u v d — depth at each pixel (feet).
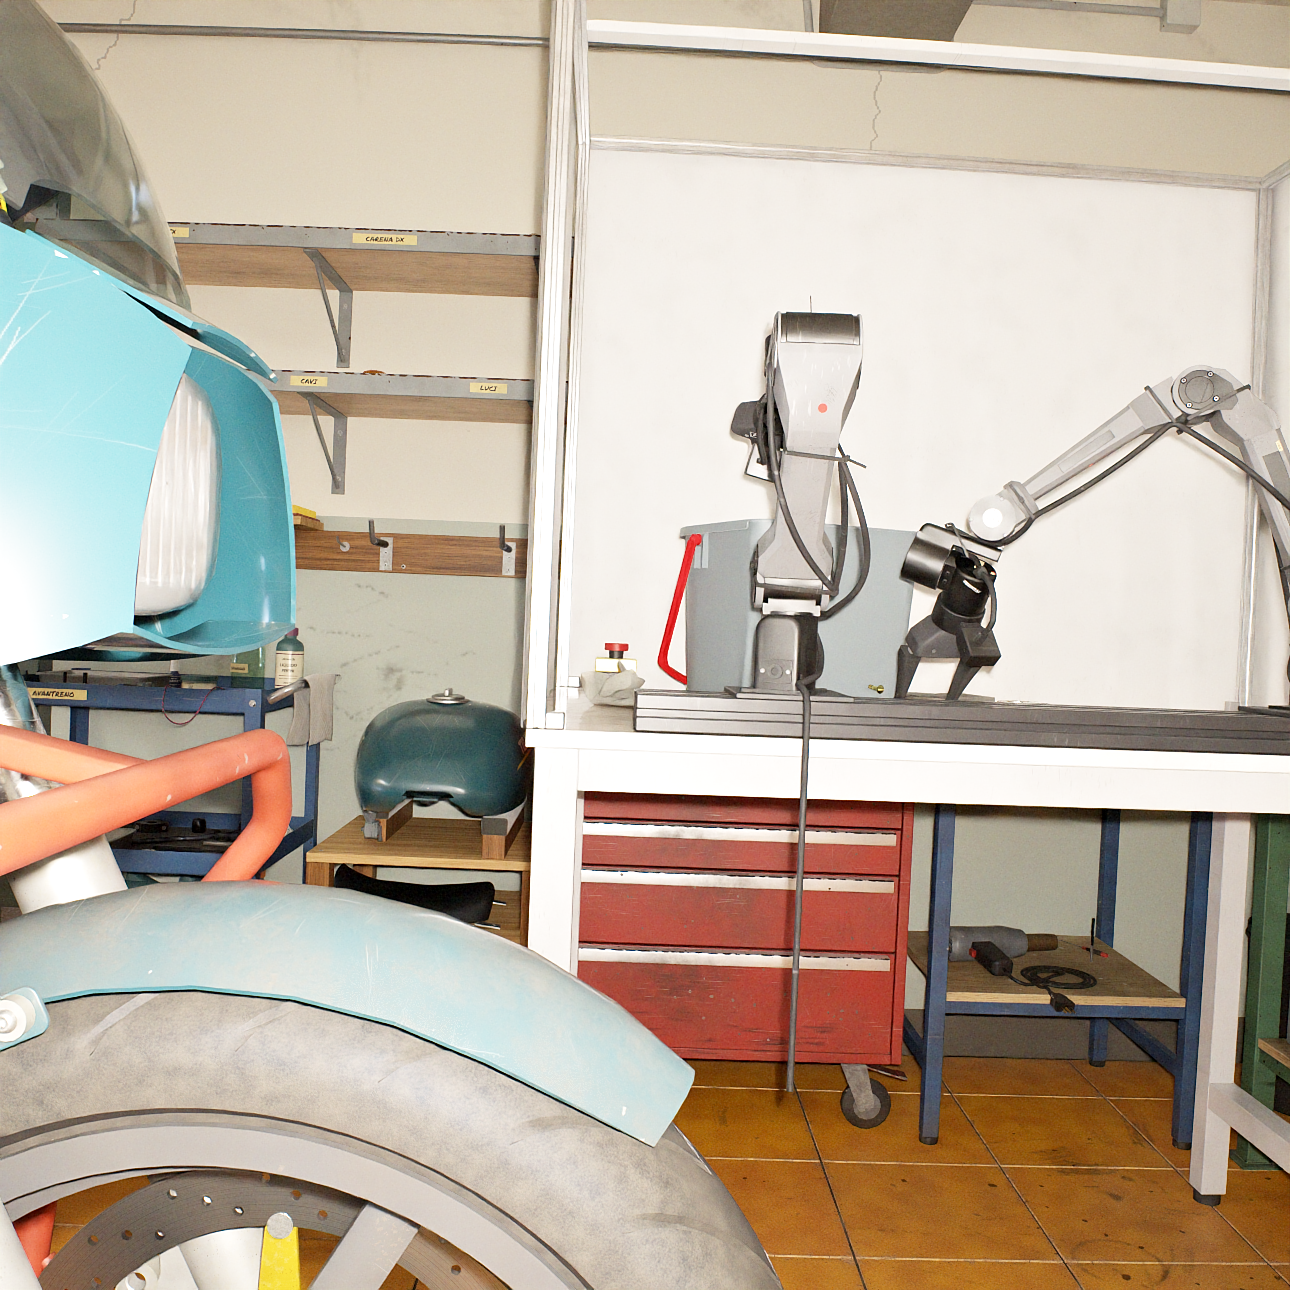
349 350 8.806
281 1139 1.710
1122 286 6.744
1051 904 8.969
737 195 6.656
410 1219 1.854
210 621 2.207
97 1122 1.722
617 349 6.655
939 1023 7.383
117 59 8.762
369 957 1.736
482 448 8.851
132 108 8.771
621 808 7.370
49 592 1.424
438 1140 1.686
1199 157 8.871
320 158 8.795
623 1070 1.780
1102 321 6.742
